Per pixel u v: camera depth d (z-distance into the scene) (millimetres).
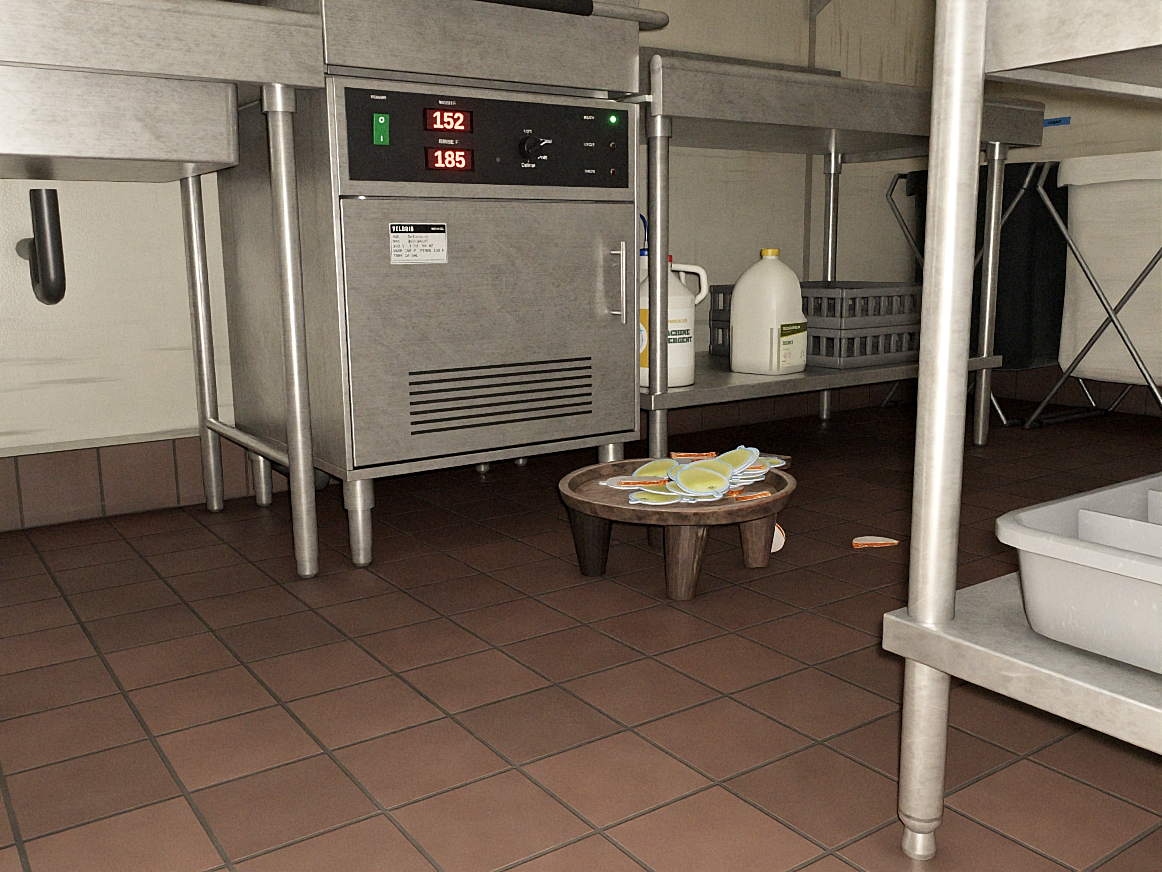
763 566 1843
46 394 2154
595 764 1148
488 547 1990
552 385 2016
